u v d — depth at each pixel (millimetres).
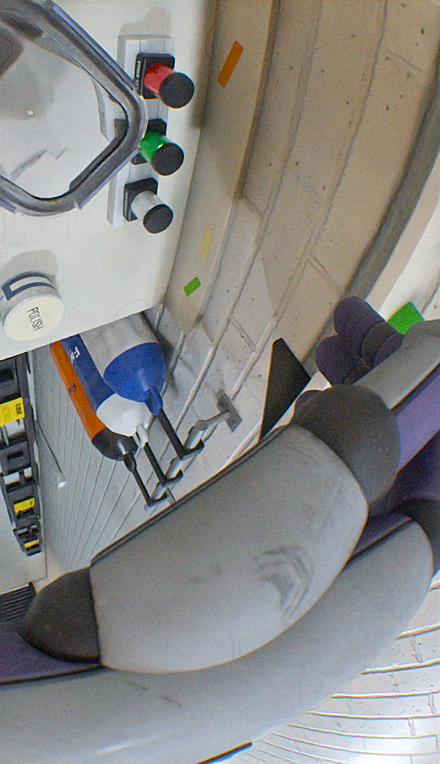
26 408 2797
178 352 981
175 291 878
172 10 459
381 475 51
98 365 1034
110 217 686
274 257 598
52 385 2346
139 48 472
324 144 430
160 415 932
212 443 935
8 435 3194
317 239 501
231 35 470
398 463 52
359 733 374
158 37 474
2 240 657
